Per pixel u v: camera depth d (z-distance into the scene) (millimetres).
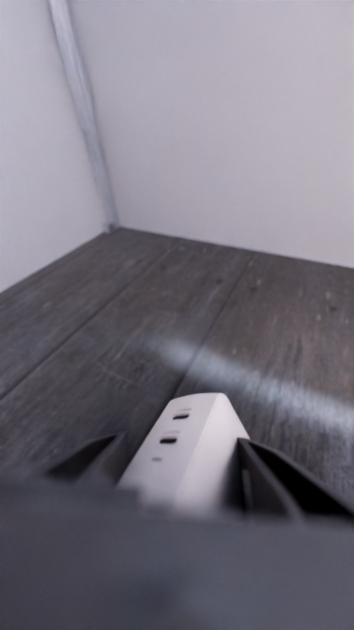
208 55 424
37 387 354
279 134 445
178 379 347
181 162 567
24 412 326
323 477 249
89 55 518
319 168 448
